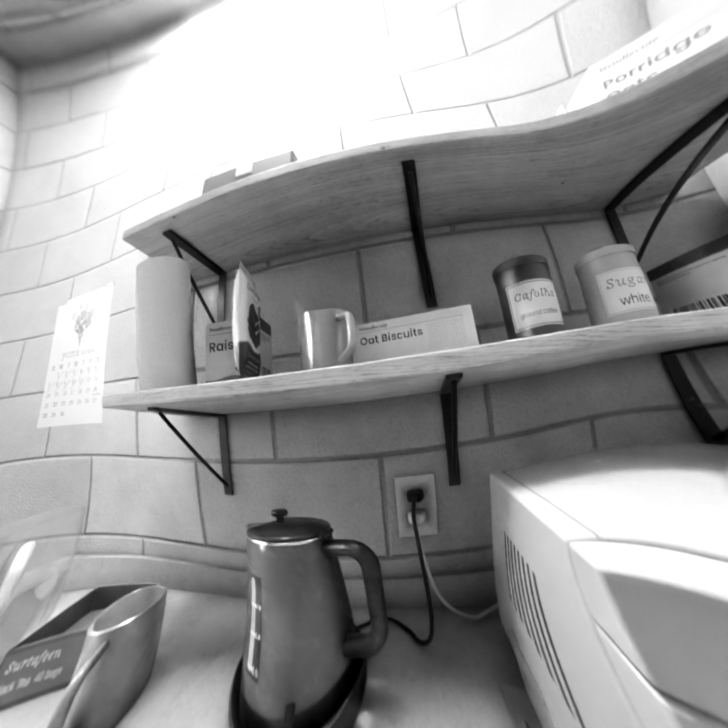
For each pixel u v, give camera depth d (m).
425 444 0.556
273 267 0.707
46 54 1.251
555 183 0.486
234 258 0.679
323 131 0.780
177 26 1.125
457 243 0.623
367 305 0.637
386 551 0.525
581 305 0.536
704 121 0.404
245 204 0.513
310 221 0.588
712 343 0.407
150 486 0.665
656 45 0.469
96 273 0.888
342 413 0.602
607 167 0.451
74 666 0.431
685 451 0.347
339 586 0.368
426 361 0.349
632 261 0.373
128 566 0.616
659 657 0.134
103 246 0.911
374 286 0.643
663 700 0.133
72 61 1.236
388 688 0.334
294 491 0.589
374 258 0.656
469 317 0.419
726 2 0.457
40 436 0.794
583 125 0.375
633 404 0.474
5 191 1.134
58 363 0.840
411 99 0.744
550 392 0.521
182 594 0.560
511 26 0.724
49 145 1.152
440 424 0.558
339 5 0.917
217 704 0.348
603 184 0.489
